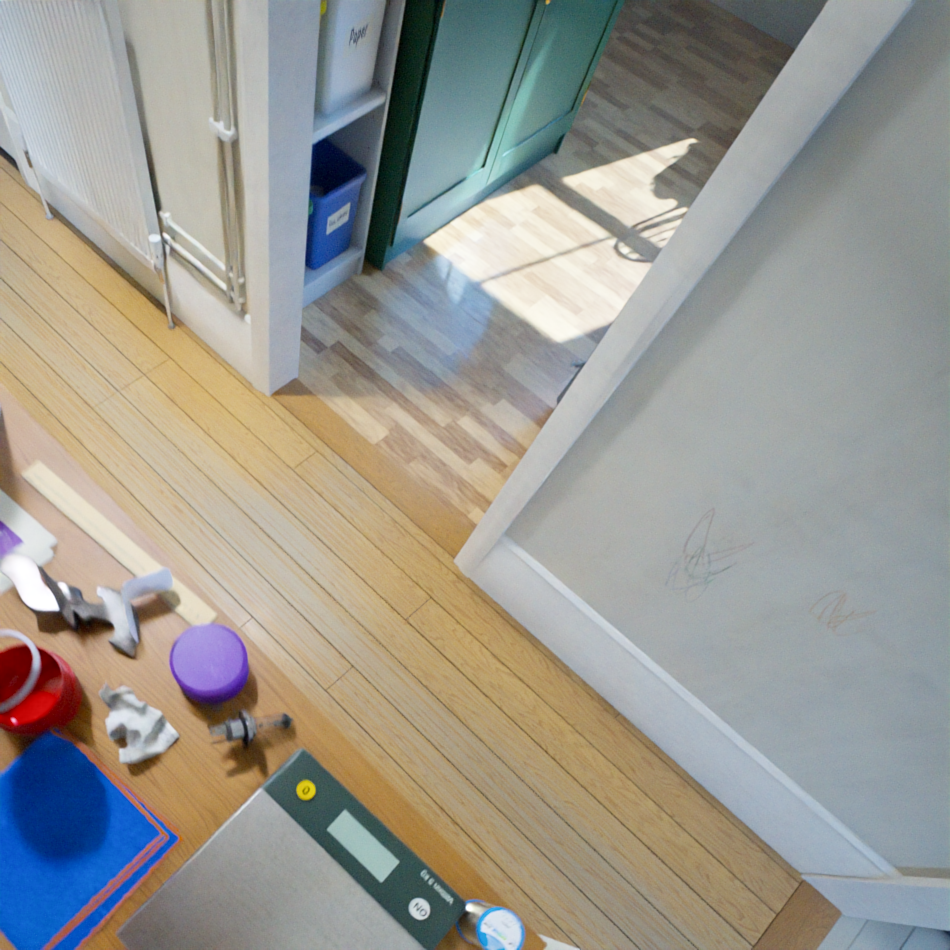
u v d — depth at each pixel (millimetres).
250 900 327
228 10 907
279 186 1099
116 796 376
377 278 1752
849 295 595
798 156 557
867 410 647
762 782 1155
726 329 696
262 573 1432
